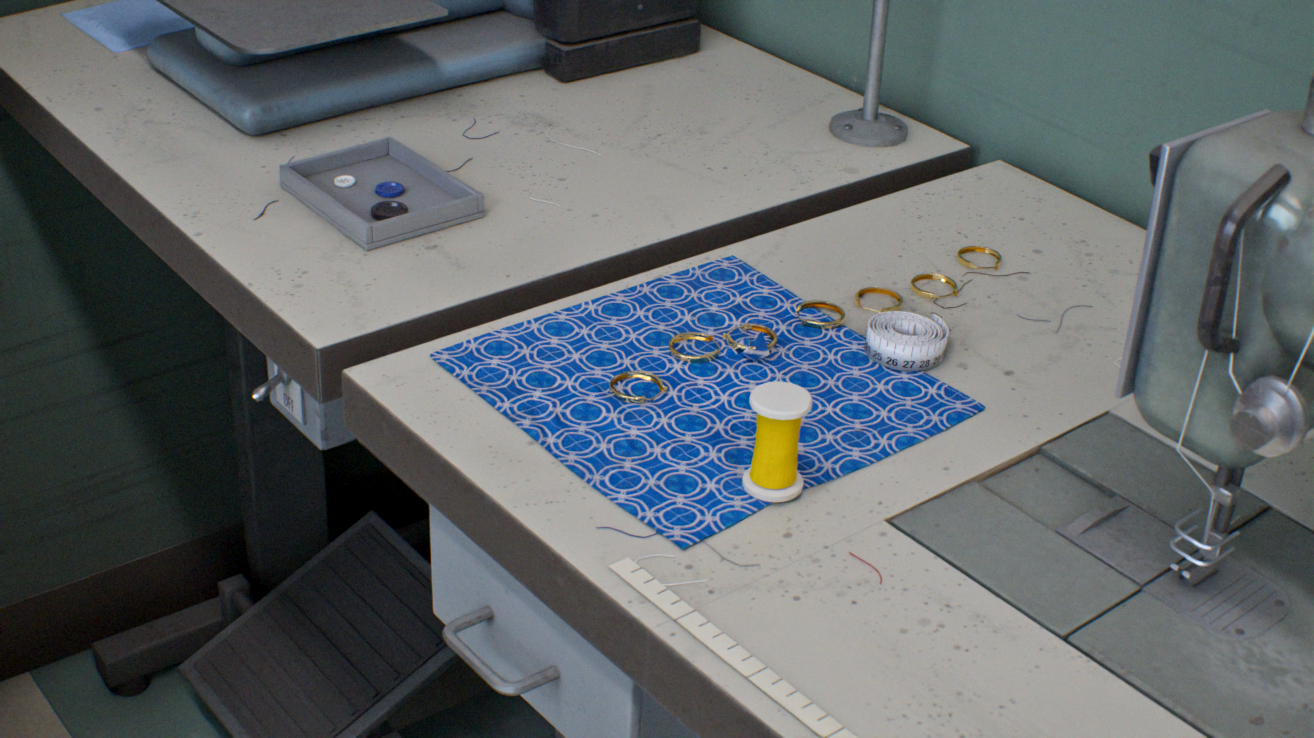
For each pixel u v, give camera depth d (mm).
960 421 943
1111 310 1068
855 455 909
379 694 1631
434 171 1167
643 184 1198
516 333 1006
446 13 1221
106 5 1499
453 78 1326
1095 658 770
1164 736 721
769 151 1259
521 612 886
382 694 1630
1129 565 831
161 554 1878
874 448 915
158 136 1243
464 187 1142
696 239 1142
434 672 1639
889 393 965
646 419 931
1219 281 669
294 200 1154
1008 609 799
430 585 1712
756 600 800
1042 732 724
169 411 1809
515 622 895
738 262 1098
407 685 1634
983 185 1226
